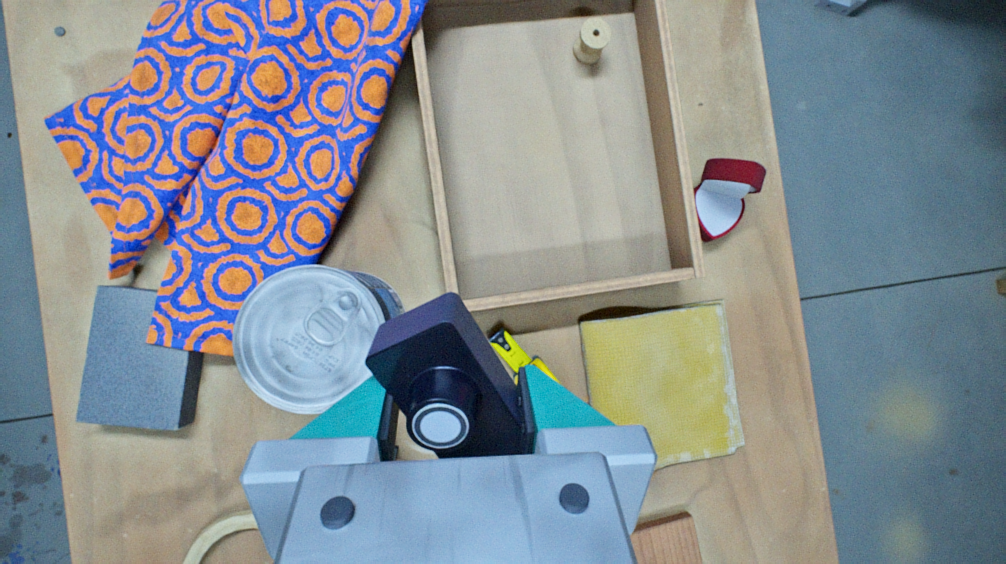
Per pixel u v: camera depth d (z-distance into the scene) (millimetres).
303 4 376
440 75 418
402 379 148
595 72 432
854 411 1377
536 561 91
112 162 382
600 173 430
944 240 1423
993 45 1459
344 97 393
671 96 393
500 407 153
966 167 1437
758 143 453
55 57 393
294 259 389
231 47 386
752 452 443
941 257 1420
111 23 398
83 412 364
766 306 448
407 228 417
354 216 413
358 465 105
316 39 382
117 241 365
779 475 445
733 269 446
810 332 1371
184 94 379
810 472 448
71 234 390
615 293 434
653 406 424
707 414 435
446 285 370
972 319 1424
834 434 1369
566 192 426
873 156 1407
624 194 432
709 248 445
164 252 397
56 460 1164
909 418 1394
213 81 375
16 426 1157
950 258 1423
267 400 295
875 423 1383
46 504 1159
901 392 1394
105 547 385
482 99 421
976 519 1406
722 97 450
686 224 393
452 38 420
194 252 382
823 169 1390
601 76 433
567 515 98
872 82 1414
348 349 302
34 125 390
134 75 383
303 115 393
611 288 383
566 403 147
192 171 379
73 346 388
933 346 1409
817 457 449
